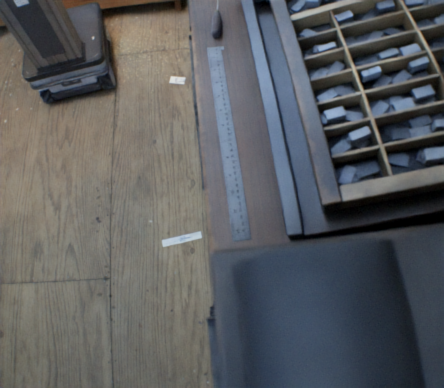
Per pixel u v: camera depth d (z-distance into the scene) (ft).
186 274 3.881
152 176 4.360
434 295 0.542
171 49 5.226
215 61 1.451
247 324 0.405
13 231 4.059
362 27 1.181
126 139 4.575
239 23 1.555
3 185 4.308
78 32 4.328
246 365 0.408
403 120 1.051
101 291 3.793
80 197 4.244
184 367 3.485
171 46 5.252
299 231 1.044
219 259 0.569
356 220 1.047
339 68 1.185
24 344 3.531
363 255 0.369
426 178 0.898
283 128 1.254
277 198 1.208
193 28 1.540
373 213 1.033
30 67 4.094
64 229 4.078
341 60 1.213
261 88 1.274
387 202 1.026
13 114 4.765
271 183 1.230
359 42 1.198
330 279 0.357
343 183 1.048
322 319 0.344
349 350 0.328
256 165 1.258
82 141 4.567
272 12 1.440
